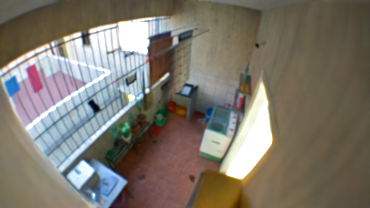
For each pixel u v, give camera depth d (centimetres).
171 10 288.8
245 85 201.8
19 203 7.8
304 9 47.7
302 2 48.9
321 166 22.9
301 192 26.5
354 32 13.2
